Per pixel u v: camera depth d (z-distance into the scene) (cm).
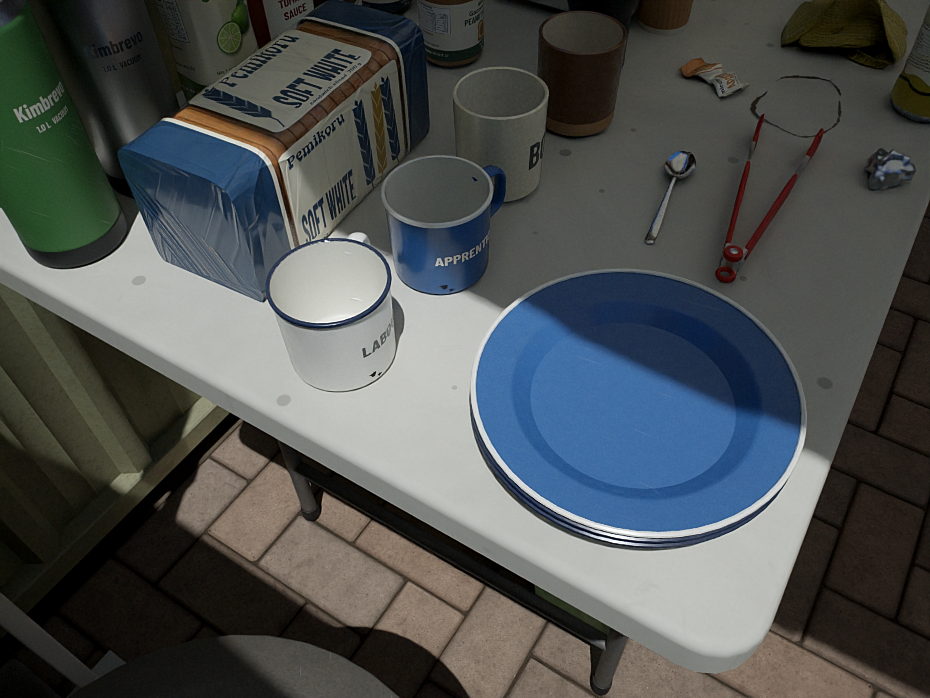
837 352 60.6
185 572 128.3
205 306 64.7
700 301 59.8
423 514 54.8
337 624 122.4
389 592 125.8
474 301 64.7
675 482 51.6
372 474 55.0
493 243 69.3
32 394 108.4
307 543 131.4
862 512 133.9
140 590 126.4
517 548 50.7
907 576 126.8
